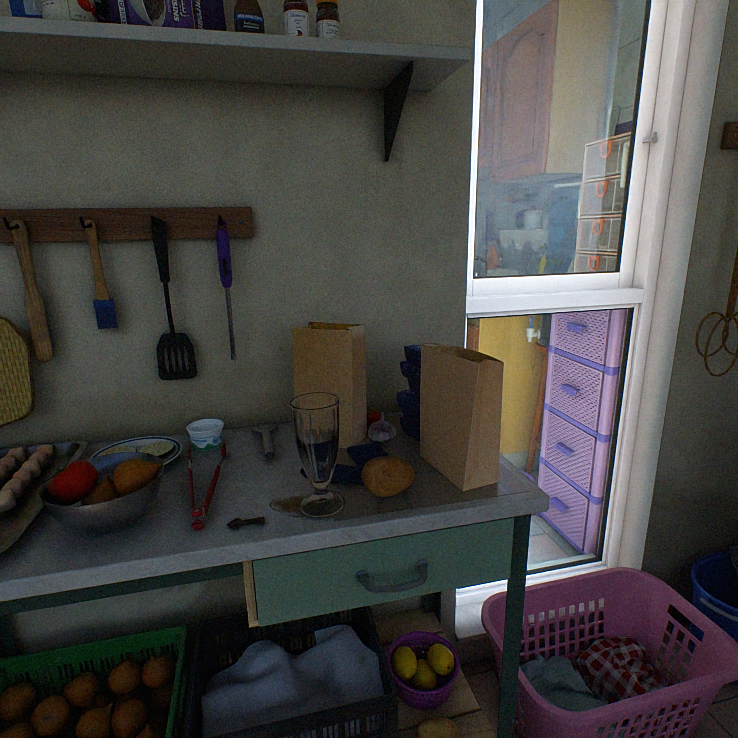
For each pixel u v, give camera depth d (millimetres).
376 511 767
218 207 977
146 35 727
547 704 1064
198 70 867
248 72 884
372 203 1063
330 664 1102
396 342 1160
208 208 973
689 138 1267
